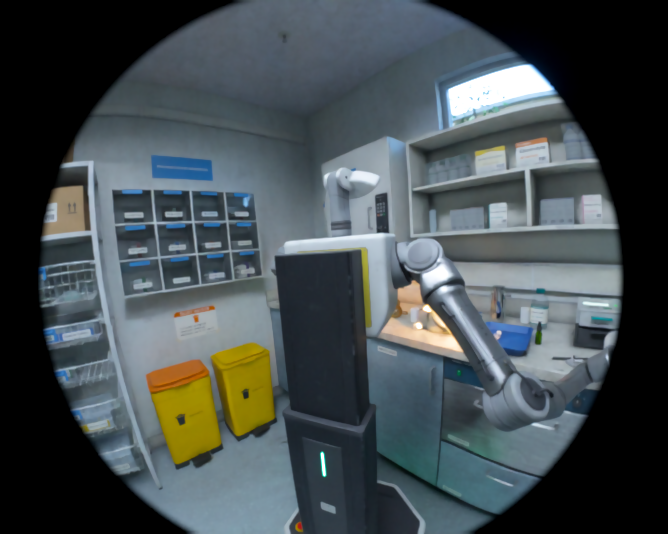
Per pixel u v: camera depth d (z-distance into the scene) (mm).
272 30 1230
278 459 1549
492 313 1234
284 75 1674
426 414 1149
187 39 1162
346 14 1147
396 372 1255
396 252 687
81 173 1082
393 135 1708
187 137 1697
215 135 1827
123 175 1456
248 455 1587
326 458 630
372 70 1680
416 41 1370
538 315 1074
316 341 609
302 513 716
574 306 1072
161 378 1459
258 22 1149
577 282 1036
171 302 1702
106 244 1424
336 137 2112
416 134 1581
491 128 1168
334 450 615
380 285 641
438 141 1354
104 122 1330
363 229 1650
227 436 1776
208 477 1393
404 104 1604
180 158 1677
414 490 1245
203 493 1270
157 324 1645
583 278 1014
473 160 1343
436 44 1355
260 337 2171
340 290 561
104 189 1390
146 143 1526
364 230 1645
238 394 1700
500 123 1104
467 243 1449
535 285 1180
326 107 2146
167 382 1414
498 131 1201
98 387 1397
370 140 1859
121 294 1494
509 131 1177
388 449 1363
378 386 1360
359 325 601
